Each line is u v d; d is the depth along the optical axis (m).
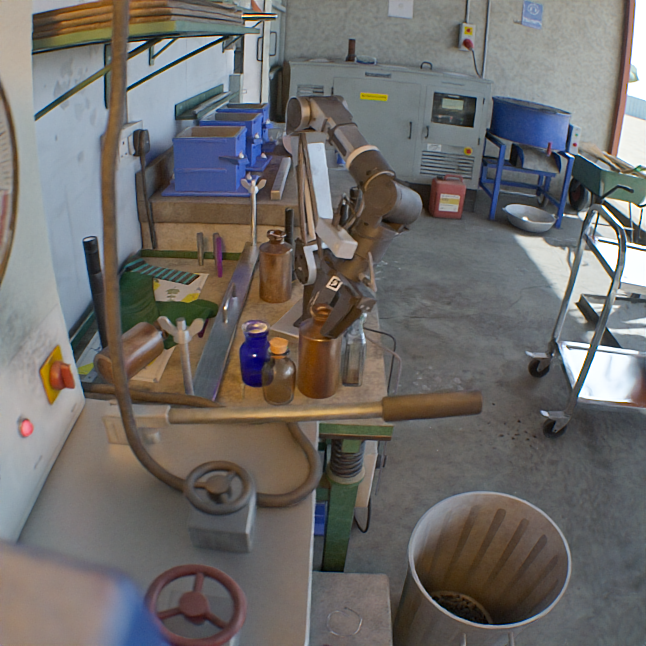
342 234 0.714
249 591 0.424
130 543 0.455
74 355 0.902
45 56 0.701
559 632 1.080
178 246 1.354
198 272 1.220
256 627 0.390
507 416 1.890
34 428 0.485
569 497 1.521
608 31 3.634
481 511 1.067
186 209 1.288
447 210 3.749
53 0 0.668
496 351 2.277
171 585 0.419
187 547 0.461
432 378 2.087
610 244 1.723
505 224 3.800
